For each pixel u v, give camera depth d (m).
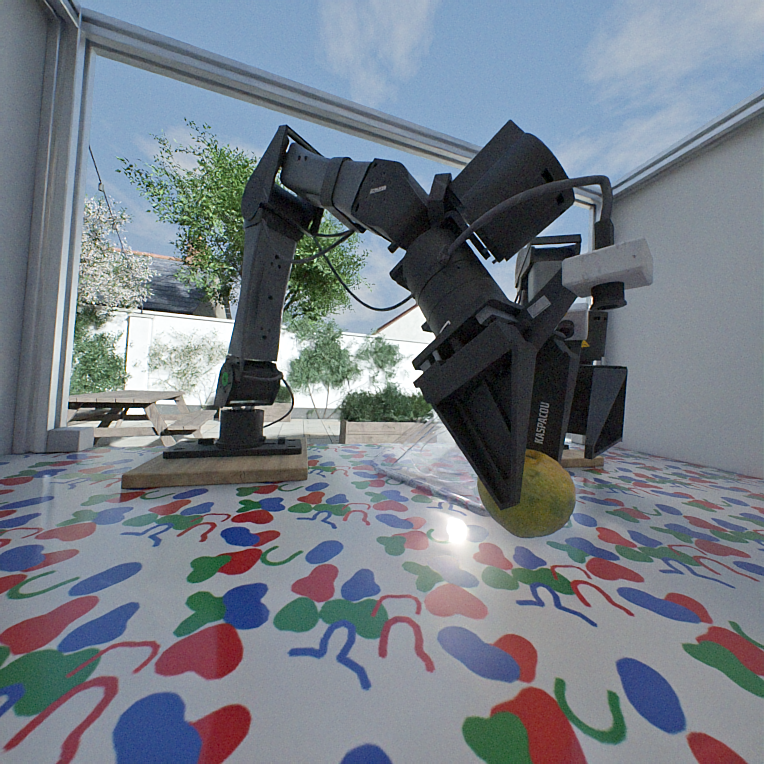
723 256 0.590
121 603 0.168
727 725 0.122
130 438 4.241
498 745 0.110
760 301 0.538
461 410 0.183
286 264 0.428
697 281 0.627
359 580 0.198
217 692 0.124
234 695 0.123
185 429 3.102
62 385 0.470
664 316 0.681
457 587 0.196
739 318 0.563
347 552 0.229
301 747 0.107
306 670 0.135
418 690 0.129
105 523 0.253
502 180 0.188
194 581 0.188
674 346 0.659
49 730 0.108
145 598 0.172
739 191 0.573
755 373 0.538
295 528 0.262
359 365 7.601
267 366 0.448
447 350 0.196
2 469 0.366
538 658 0.147
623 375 0.250
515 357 0.143
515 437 0.152
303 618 0.164
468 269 0.206
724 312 0.583
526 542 0.259
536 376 0.216
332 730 0.112
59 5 0.431
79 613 0.159
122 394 3.303
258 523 0.267
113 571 0.194
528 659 0.147
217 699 0.121
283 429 5.655
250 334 0.407
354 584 0.194
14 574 0.186
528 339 0.180
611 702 0.128
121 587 0.180
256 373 0.416
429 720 0.117
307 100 0.566
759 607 0.193
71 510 0.272
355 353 7.721
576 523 0.303
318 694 0.125
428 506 0.325
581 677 0.139
